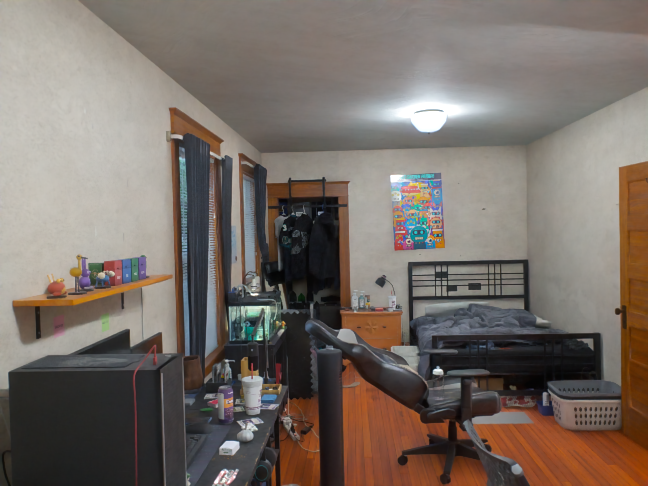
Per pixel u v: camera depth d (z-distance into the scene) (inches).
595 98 170.50
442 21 103.57
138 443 61.28
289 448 161.52
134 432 61.28
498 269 268.84
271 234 272.69
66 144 85.82
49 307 80.01
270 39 111.16
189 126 148.86
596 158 190.75
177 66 127.76
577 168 206.94
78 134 89.68
